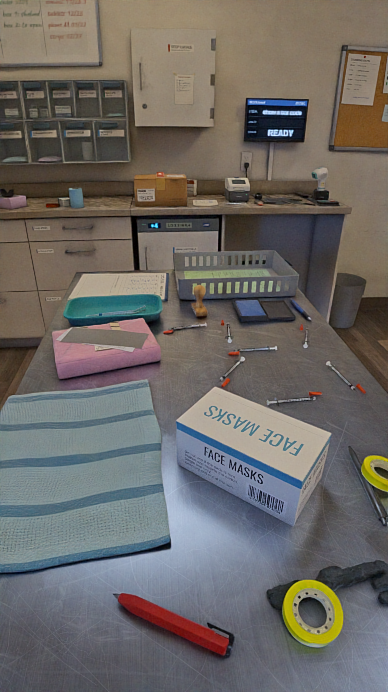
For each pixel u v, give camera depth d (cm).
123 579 44.0
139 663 36.8
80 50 226.5
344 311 291.1
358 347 273.3
